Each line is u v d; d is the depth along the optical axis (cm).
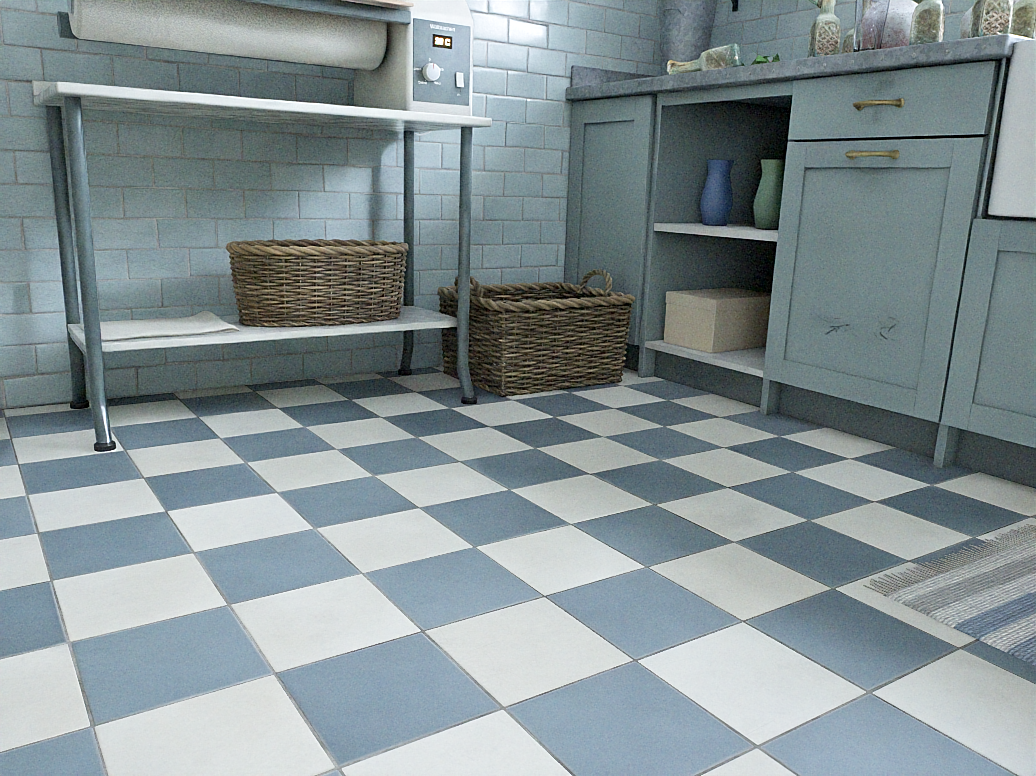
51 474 167.3
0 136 198.3
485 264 278.5
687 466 185.6
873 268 197.8
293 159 236.8
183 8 183.9
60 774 84.5
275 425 205.5
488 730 93.6
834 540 148.4
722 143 267.8
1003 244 172.2
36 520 145.2
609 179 271.9
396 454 186.8
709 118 262.5
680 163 260.0
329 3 192.1
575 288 279.6
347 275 214.6
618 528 150.4
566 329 246.0
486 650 109.6
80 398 213.2
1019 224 169.2
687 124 258.1
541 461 185.4
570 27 277.0
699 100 238.4
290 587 124.6
